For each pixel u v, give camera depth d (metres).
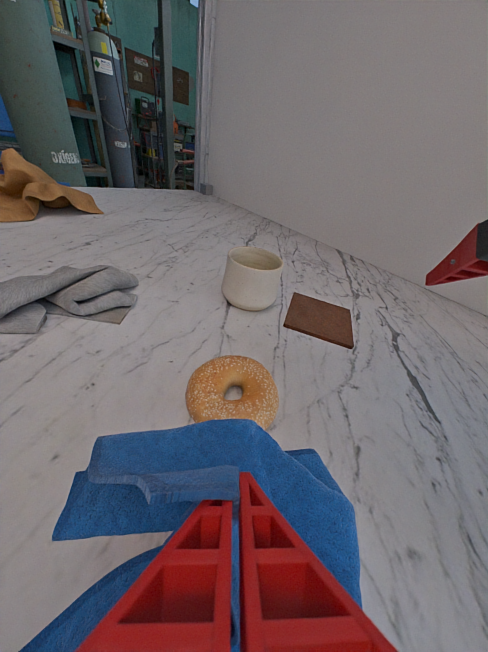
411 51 0.410
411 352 0.321
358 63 0.468
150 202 0.672
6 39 0.757
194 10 3.947
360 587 0.130
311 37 0.505
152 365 0.224
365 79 0.470
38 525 0.125
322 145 0.573
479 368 0.322
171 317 0.285
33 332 0.225
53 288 0.237
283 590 0.050
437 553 0.148
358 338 0.324
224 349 0.259
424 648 0.115
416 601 0.129
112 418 0.178
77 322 0.250
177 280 0.356
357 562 0.129
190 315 0.295
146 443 0.158
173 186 1.581
